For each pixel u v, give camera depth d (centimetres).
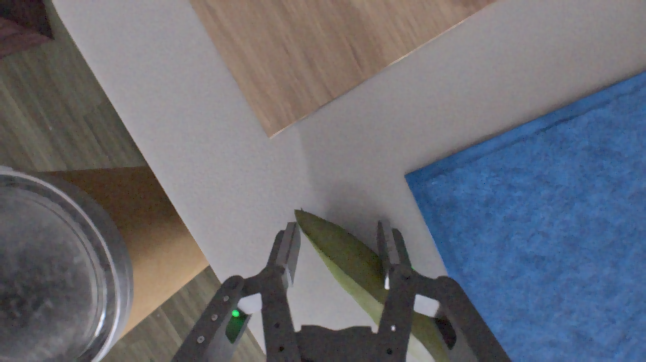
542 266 16.0
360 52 15.6
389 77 15.9
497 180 15.7
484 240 16.1
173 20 16.6
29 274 41.8
